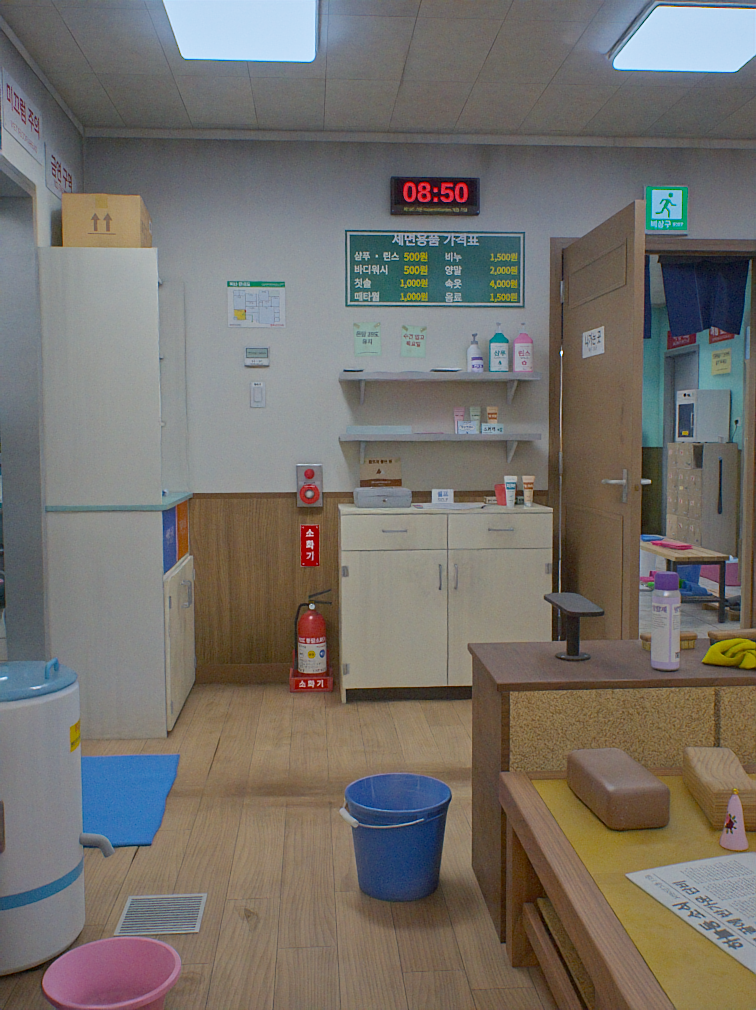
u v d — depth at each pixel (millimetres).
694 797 2057
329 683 4562
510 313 4714
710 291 5002
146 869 2704
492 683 2319
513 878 2182
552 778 2203
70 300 3734
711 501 9433
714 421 9530
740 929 1520
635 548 3800
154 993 1907
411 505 4578
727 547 9476
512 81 3951
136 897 2534
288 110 4294
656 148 4712
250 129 4559
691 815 1988
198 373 4623
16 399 3686
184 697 4293
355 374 4466
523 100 4177
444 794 2635
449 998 2080
